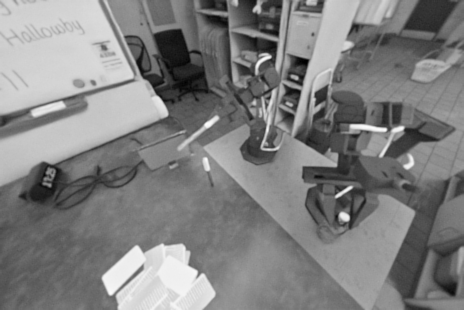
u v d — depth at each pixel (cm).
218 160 88.6
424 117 36.8
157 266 40.1
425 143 213.2
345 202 58.1
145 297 36.1
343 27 158.0
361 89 320.7
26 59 47.7
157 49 295.0
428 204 156.7
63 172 62.0
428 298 95.9
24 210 51.8
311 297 35.5
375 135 226.8
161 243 43.9
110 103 67.5
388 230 61.7
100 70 59.5
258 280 37.8
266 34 177.1
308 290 36.4
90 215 49.9
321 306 34.5
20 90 50.0
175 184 56.8
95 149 70.4
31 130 56.7
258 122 80.8
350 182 27.8
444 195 162.5
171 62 286.1
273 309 34.4
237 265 40.0
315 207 67.8
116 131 74.7
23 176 61.3
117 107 69.9
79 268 40.5
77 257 42.2
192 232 45.6
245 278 38.2
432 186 169.8
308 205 68.5
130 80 66.8
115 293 37.0
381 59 432.6
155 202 52.3
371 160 21.1
